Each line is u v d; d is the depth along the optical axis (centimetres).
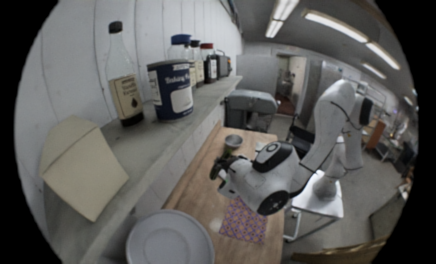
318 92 215.5
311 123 261.2
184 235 25.6
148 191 40.2
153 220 28.4
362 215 54.1
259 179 21.4
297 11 99.1
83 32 8.6
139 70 29.7
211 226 47.8
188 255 20.2
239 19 171.2
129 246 18.2
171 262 17.5
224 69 65.9
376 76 110.0
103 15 10.7
